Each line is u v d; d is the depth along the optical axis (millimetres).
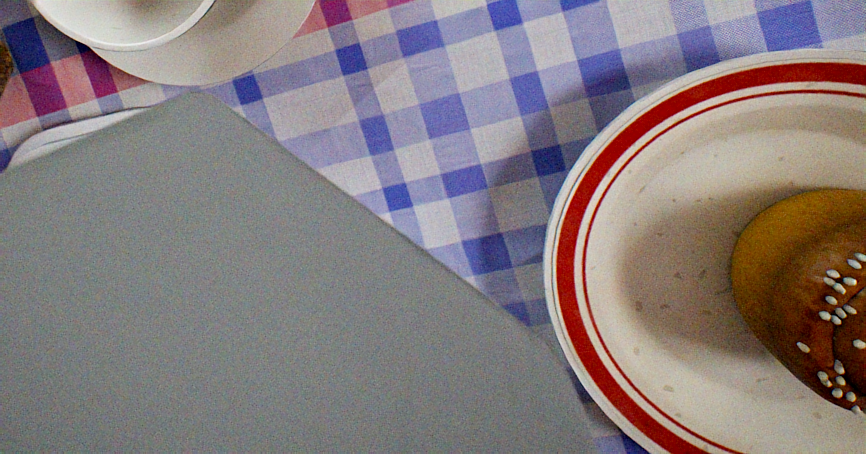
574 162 206
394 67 210
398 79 211
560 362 53
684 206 197
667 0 193
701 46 193
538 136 207
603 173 189
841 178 188
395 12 207
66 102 233
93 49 209
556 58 201
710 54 193
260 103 221
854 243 164
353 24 210
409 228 220
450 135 211
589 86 201
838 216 172
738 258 190
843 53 172
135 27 174
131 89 228
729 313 200
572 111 203
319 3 211
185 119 53
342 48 212
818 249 168
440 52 207
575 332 199
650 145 186
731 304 200
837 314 163
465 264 219
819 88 176
